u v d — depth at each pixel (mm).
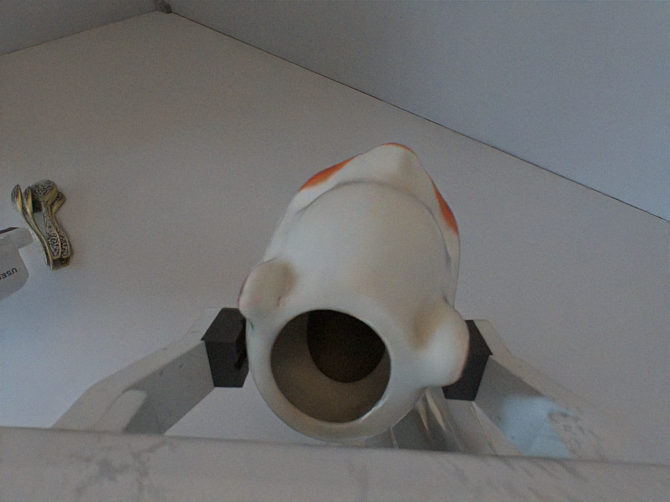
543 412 66
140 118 495
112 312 307
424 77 502
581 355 313
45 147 441
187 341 78
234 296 325
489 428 269
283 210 401
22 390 262
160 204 393
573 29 363
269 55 653
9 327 292
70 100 512
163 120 496
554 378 297
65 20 631
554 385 68
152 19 721
